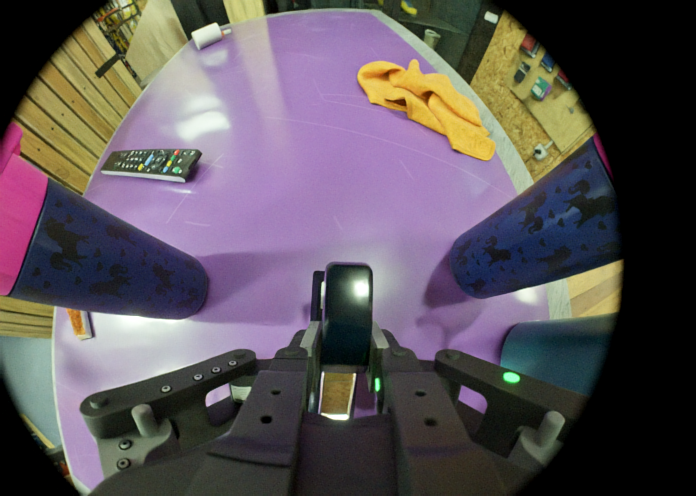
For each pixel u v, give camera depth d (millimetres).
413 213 182
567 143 459
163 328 175
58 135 255
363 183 197
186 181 224
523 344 107
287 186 204
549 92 434
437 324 152
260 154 222
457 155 199
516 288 96
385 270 170
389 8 562
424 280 164
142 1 1074
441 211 180
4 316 202
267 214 197
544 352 82
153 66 770
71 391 159
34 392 823
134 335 176
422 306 158
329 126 226
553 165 604
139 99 348
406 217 182
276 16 463
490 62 734
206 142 242
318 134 223
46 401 796
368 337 79
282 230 191
